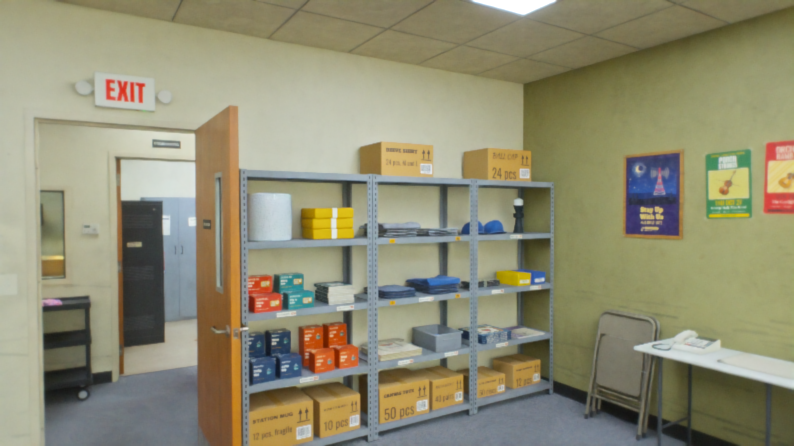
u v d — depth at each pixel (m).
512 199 4.836
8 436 2.885
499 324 4.785
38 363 2.941
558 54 3.949
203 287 3.169
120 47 3.130
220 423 2.835
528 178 4.390
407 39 3.604
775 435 3.147
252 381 3.208
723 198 3.380
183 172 8.158
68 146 4.703
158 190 7.976
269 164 3.624
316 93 3.796
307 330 3.589
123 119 3.136
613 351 3.905
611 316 4.020
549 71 4.426
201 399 3.274
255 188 3.576
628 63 3.947
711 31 3.429
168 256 7.627
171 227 7.640
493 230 4.367
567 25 3.338
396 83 4.150
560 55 3.974
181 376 5.082
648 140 3.818
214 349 2.935
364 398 3.887
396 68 4.147
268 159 3.620
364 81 4.000
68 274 4.713
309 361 3.492
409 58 4.045
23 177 2.895
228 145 2.594
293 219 3.724
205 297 3.123
